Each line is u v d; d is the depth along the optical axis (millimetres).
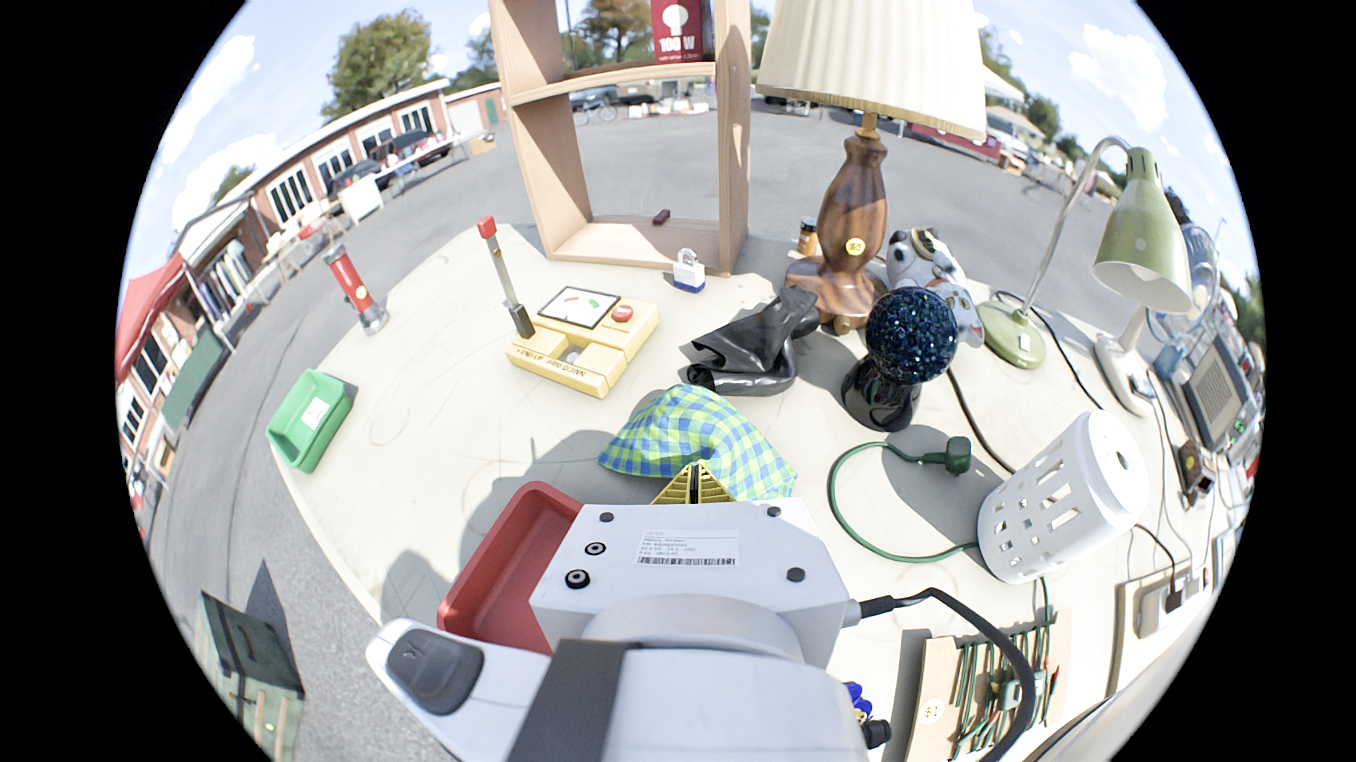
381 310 491
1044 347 343
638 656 51
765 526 121
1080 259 2284
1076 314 1558
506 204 3136
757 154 3787
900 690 150
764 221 2310
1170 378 255
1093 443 117
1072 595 143
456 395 372
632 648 57
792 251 554
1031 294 330
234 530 604
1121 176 18833
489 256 628
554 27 359
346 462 299
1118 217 113
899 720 131
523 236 676
